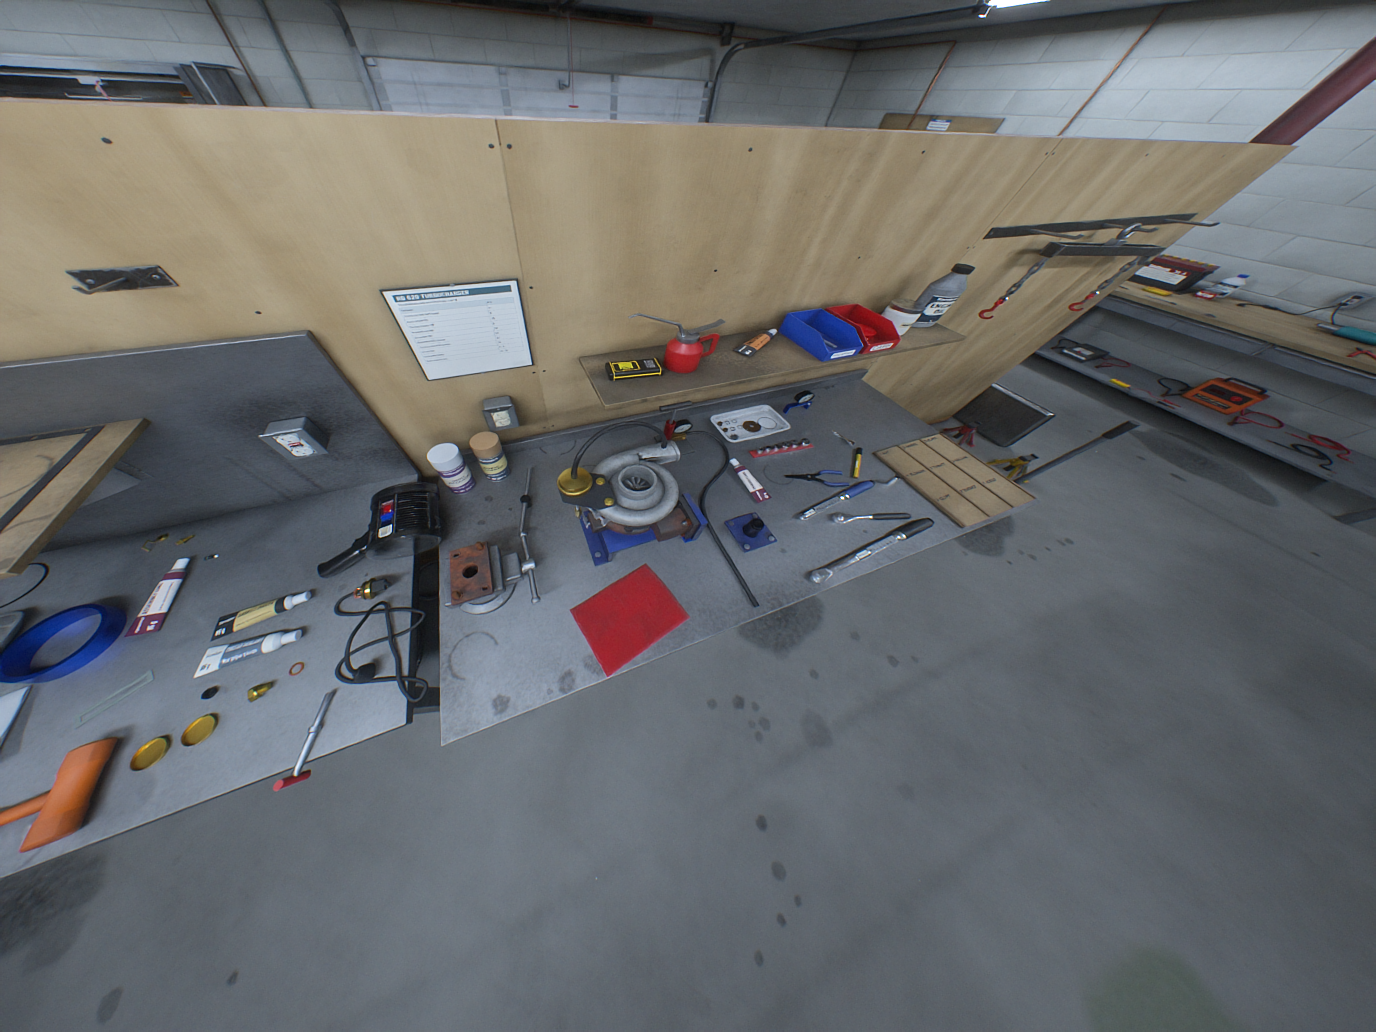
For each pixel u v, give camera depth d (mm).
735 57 3842
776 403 1346
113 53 2644
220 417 704
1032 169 916
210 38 2726
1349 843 1053
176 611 743
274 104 3076
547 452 1116
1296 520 1929
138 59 2697
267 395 700
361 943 868
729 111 4218
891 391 1753
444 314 702
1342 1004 857
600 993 831
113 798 548
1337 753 1206
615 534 834
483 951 866
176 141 433
